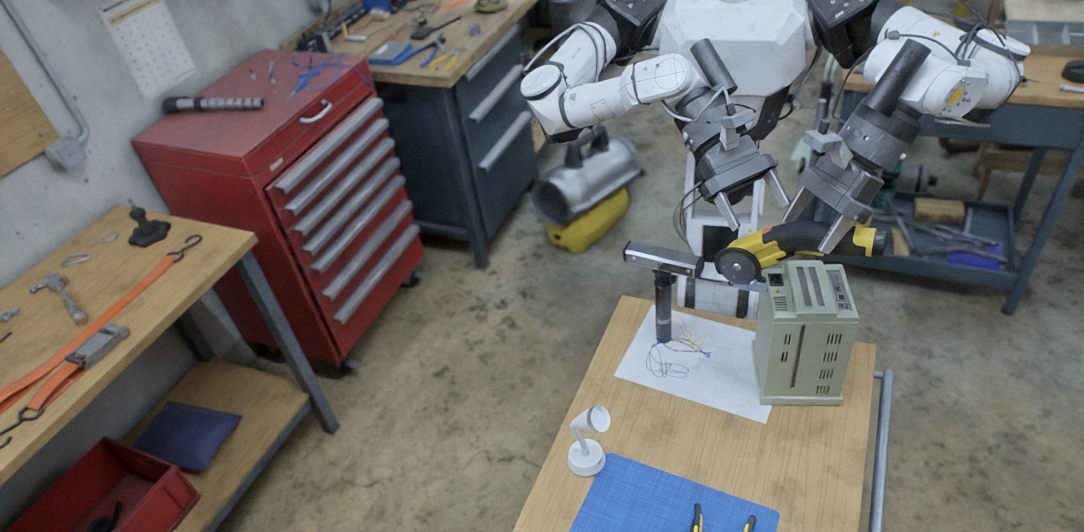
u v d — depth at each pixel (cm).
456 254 306.7
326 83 218.9
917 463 208.5
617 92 118.0
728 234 168.9
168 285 176.2
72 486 196.1
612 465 124.2
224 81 229.5
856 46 132.8
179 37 217.5
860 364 134.5
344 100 225.3
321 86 217.7
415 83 241.7
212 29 228.0
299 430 244.4
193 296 173.9
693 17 130.8
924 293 258.4
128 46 202.8
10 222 182.0
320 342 241.1
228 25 233.5
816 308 115.3
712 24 129.9
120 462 208.6
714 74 110.8
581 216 284.7
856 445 121.8
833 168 99.6
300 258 216.6
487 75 266.0
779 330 117.5
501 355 259.8
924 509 197.9
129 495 205.4
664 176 332.3
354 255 241.5
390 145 243.8
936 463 207.8
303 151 212.2
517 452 227.6
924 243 256.6
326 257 224.4
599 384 138.3
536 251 302.0
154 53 210.7
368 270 250.5
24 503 198.6
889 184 263.9
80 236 197.8
